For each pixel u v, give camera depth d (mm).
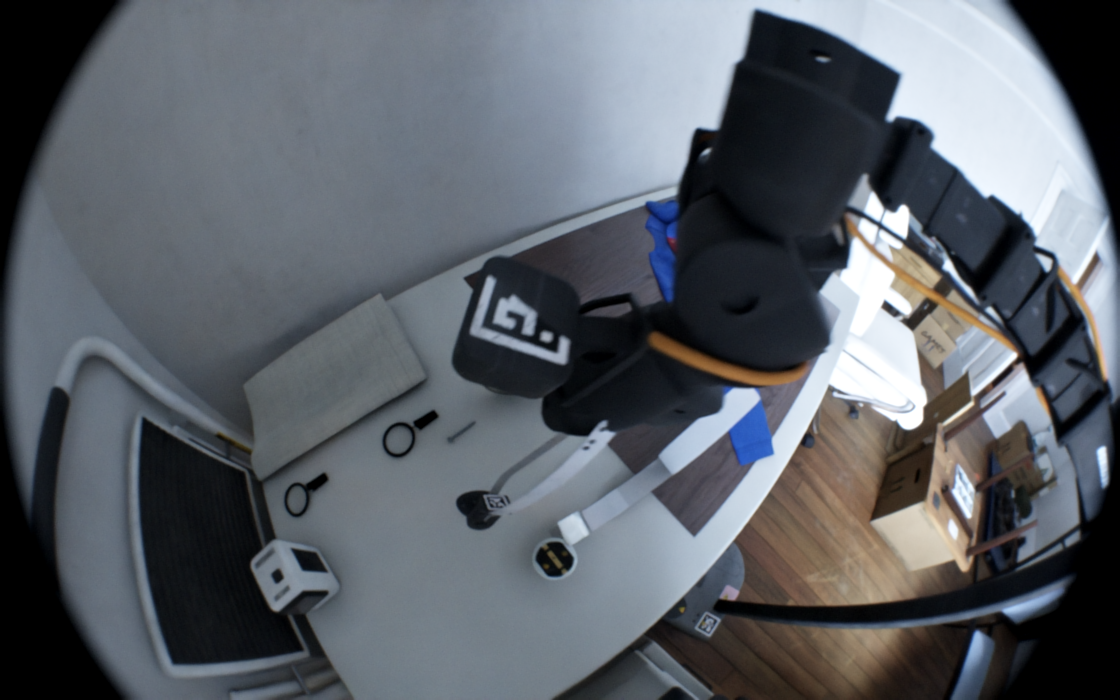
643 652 297
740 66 50
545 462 353
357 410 351
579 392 138
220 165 198
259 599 193
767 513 947
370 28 215
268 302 365
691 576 273
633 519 315
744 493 329
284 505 279
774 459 355
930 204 67
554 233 622
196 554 144
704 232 89
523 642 230
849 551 797
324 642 188
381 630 216
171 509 141
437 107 360
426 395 395
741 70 50
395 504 308
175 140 125
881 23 638
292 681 145
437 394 397
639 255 589
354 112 289
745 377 103
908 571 649
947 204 59
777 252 76
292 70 191
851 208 90
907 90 850
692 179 125
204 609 105
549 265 557
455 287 518
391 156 371
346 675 169
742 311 97
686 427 383
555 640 233
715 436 257
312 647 245
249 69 148
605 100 519
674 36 463
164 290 207
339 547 265
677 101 623
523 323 128
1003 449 789
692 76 581
